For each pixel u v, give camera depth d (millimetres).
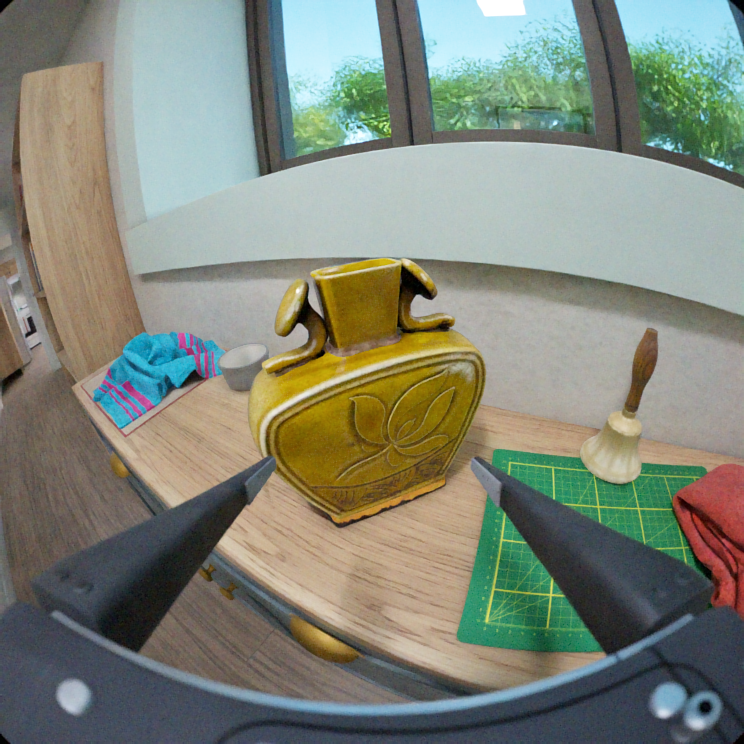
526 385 390
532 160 246
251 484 122
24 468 1472
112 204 705
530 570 222
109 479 1458
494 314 369
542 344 354
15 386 2901
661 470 270
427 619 204
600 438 299
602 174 216
